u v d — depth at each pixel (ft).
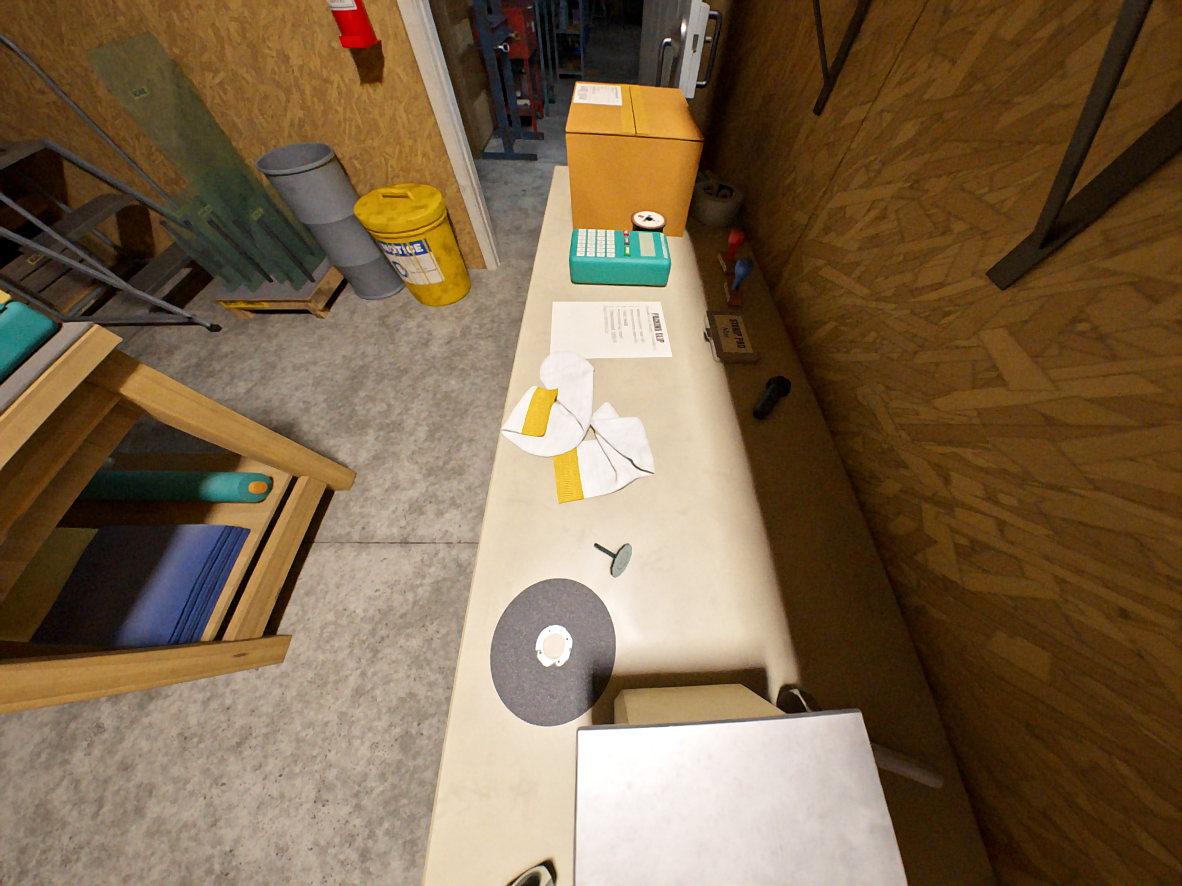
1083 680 0.584
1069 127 0.598
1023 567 0.693
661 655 0.895
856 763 0.481
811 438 1.303
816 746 0.490
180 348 5.140
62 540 2.726
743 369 1.477
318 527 3.825
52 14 3.115
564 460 1.180
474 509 4.062
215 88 3.912
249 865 2.378
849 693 0.869
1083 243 0.591
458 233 5.939
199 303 5.722
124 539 2.745
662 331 1.571
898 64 0.980
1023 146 0.678
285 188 4.216
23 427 1.509
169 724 2.783
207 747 2.732
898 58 0.979
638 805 0.446
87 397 1.860
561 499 1.104
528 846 0.687
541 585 0.965
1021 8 0.655
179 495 3.011
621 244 1.665
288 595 3.431
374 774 2.754
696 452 1.238
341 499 4.018
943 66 0.841
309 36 3.591
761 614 0.963
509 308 6.042
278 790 2.637
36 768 2.495
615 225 1.973
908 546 0.985
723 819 0.443
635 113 1.721
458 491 4.169
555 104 12.664
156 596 2.540
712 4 2.722
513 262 6.807
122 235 5.521
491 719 0.801
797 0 1.497
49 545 2.693
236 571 2.949
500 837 0.691
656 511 1.110
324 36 3.605
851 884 0.411
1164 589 0.490
